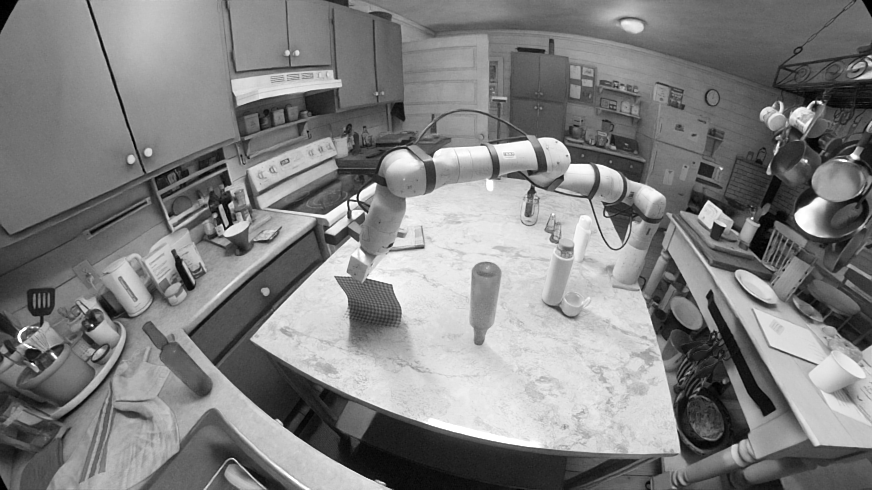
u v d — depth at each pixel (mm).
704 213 974
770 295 535
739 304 563
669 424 362
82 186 349
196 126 701
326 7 1068
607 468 496
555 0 1513
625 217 3103
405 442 925
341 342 637
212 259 900
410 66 2280
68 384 247
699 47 1429
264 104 1244
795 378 293
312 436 1085
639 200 632
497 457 851
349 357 599
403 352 617
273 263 979
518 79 2786
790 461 293
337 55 1334
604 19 1660
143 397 334
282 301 1053
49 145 244
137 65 395
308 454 351
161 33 418
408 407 494
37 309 259
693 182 2251
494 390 521
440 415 478
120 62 344
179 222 893
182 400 376
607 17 1588
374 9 1801
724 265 727
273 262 979
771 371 342
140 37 365
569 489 638
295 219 1170
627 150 2795
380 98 1928
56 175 276
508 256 939
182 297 668
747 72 1421
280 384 1050
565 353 584
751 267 676
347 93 1556
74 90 261
